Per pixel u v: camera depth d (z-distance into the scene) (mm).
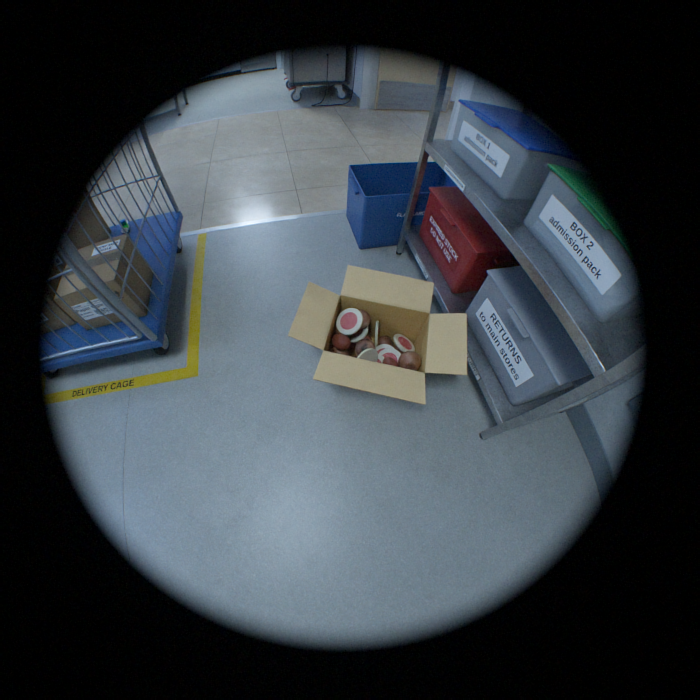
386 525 793
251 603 667
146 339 875
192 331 1112
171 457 863
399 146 2048
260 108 2481
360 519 800
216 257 1333
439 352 819
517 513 809
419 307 911
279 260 1333
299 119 2298
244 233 1430
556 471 875
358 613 668
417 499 833
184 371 1021
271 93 2791
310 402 981
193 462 860
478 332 931
